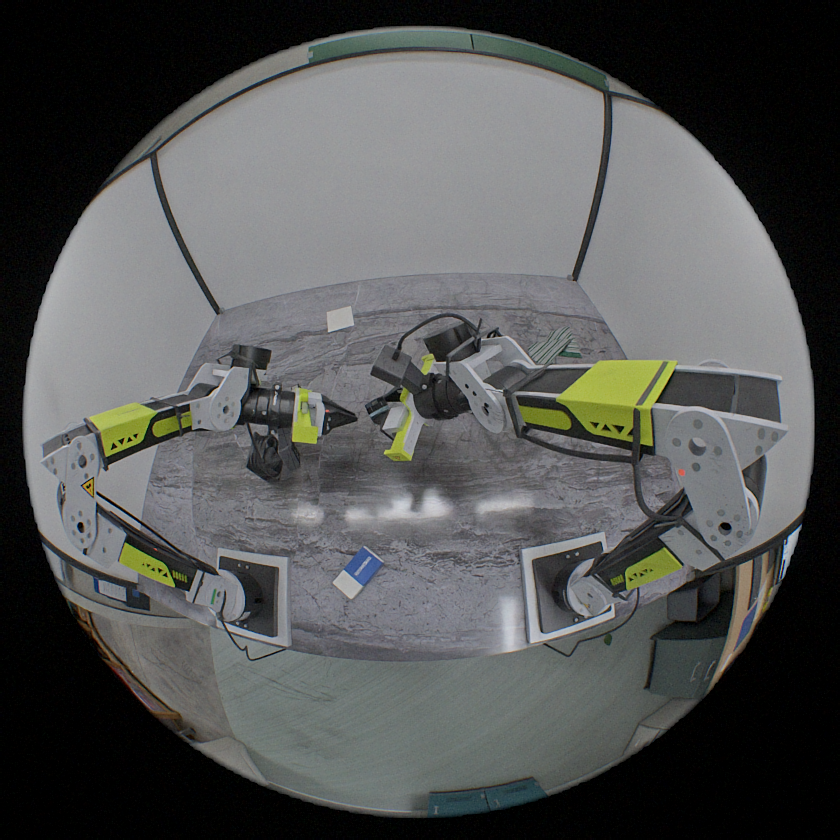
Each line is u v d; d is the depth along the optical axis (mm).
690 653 444
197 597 253
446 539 478
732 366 291
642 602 364
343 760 592
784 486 121
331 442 588
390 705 848
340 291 875
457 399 348
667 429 113
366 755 637
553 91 261
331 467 559
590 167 489
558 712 723
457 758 619
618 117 237
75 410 272
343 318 794
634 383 148
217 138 315
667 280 437
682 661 465
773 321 130
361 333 754
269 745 565
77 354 262
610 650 872
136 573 398
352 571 432
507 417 267
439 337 309
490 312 777
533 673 891
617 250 596
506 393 237
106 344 376
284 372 700
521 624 388
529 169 546
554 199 623
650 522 202
